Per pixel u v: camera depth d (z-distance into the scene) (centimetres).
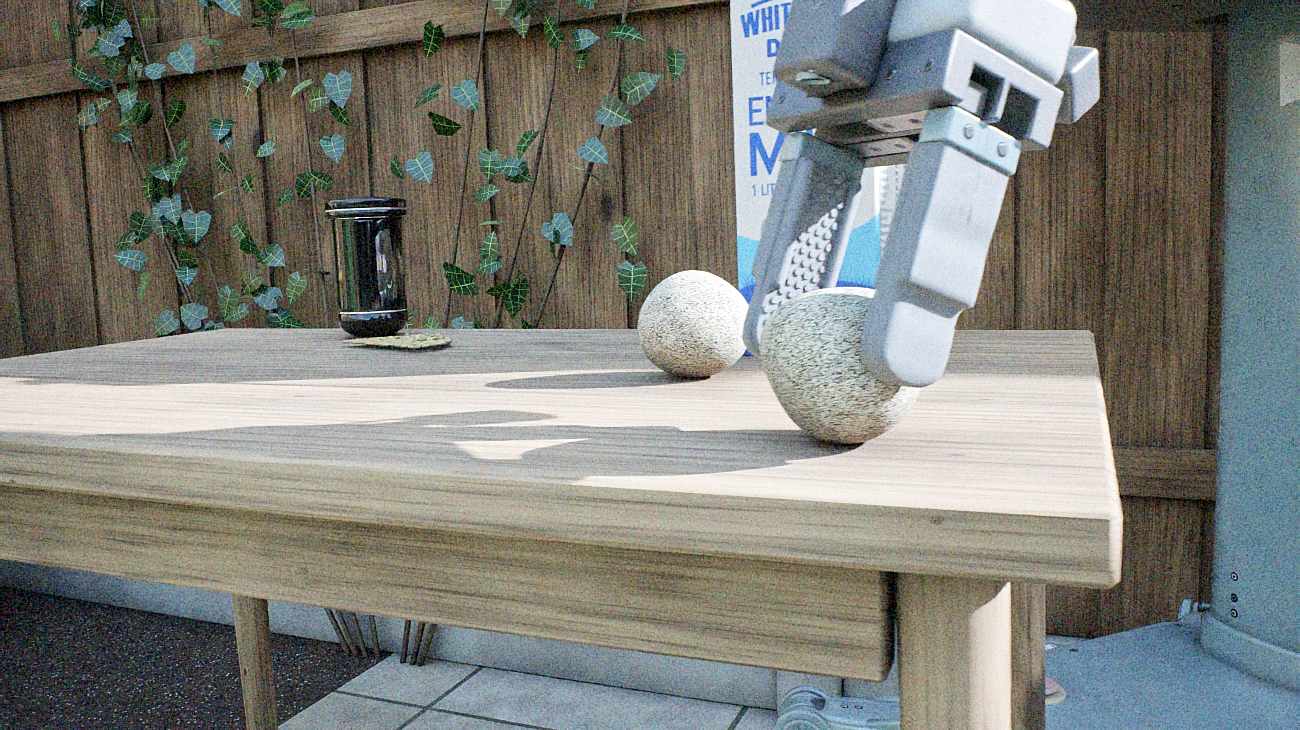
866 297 33.4
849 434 33.2
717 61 140.2
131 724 149.3
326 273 163.6
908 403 33.3
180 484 38.3
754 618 33.8
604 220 149.7
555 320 156.0
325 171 168.2
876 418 32.7
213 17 173.4
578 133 149.6
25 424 45.1
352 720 149.1
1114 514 25.9
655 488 30.7
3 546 48.6
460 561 38.1
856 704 97.0
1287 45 85.7
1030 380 46.9
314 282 173.0
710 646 34.5
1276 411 89.7
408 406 46.3
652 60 144.6
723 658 34.4
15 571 210.9
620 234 142.8
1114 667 96.2
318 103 158.2
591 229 150.7
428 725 146.9
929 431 36.4
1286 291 87.9
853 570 32.3
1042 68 31.7
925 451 33.2
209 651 176.3
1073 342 60.5
